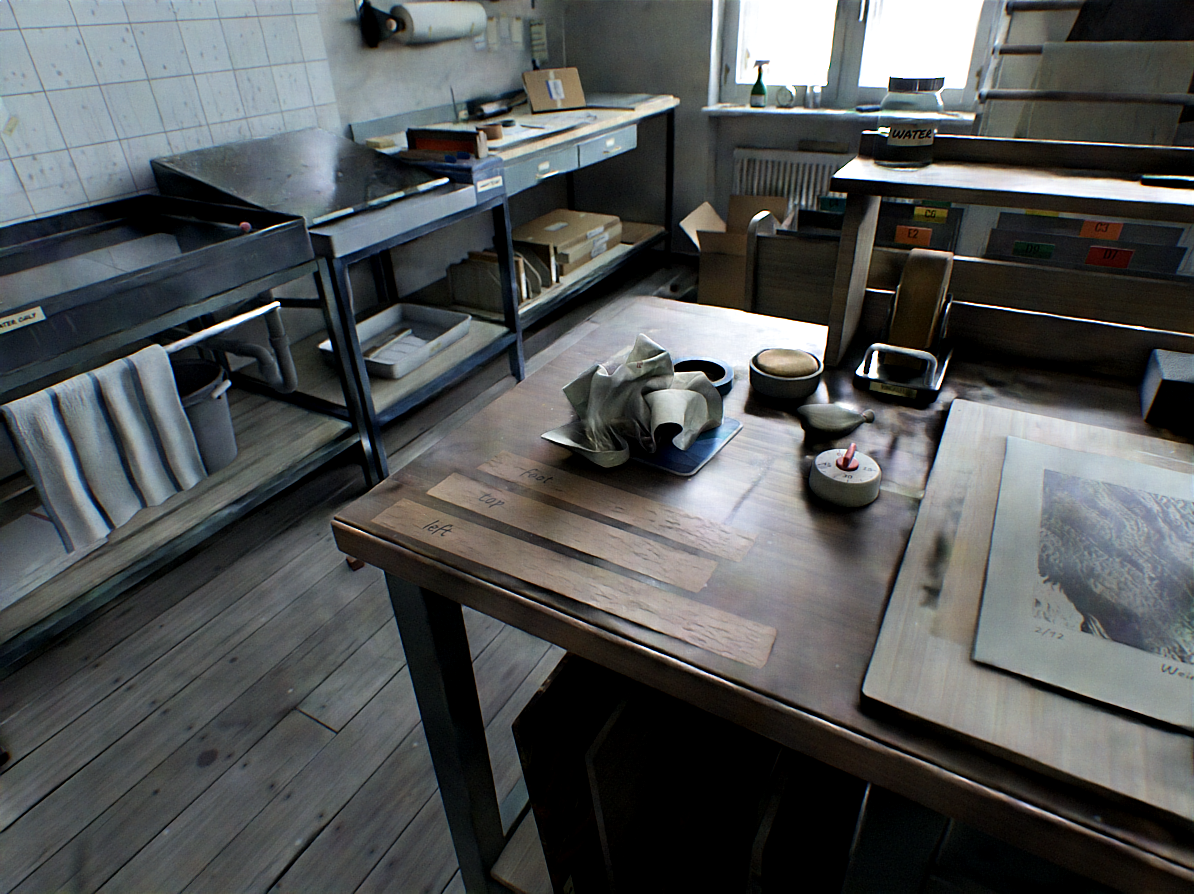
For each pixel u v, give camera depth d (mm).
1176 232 1356
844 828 1206
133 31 2132
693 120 3820
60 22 1973
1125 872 469
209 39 2325
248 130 2512
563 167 2977
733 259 3474
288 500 2349
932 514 738
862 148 1021
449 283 3094
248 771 1521
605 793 886
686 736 1124
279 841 1391
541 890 1139
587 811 1089
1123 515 723
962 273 1300
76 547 1532
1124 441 840
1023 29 2963
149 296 1598
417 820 1417
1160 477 774
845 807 1237
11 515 1904
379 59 2933
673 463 848
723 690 585
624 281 4013
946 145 968
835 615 640
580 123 3109
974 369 1033
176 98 2281
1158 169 870
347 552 794
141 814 1447
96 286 1500
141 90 2188
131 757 1559
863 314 1131
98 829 1424
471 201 2417
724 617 642
